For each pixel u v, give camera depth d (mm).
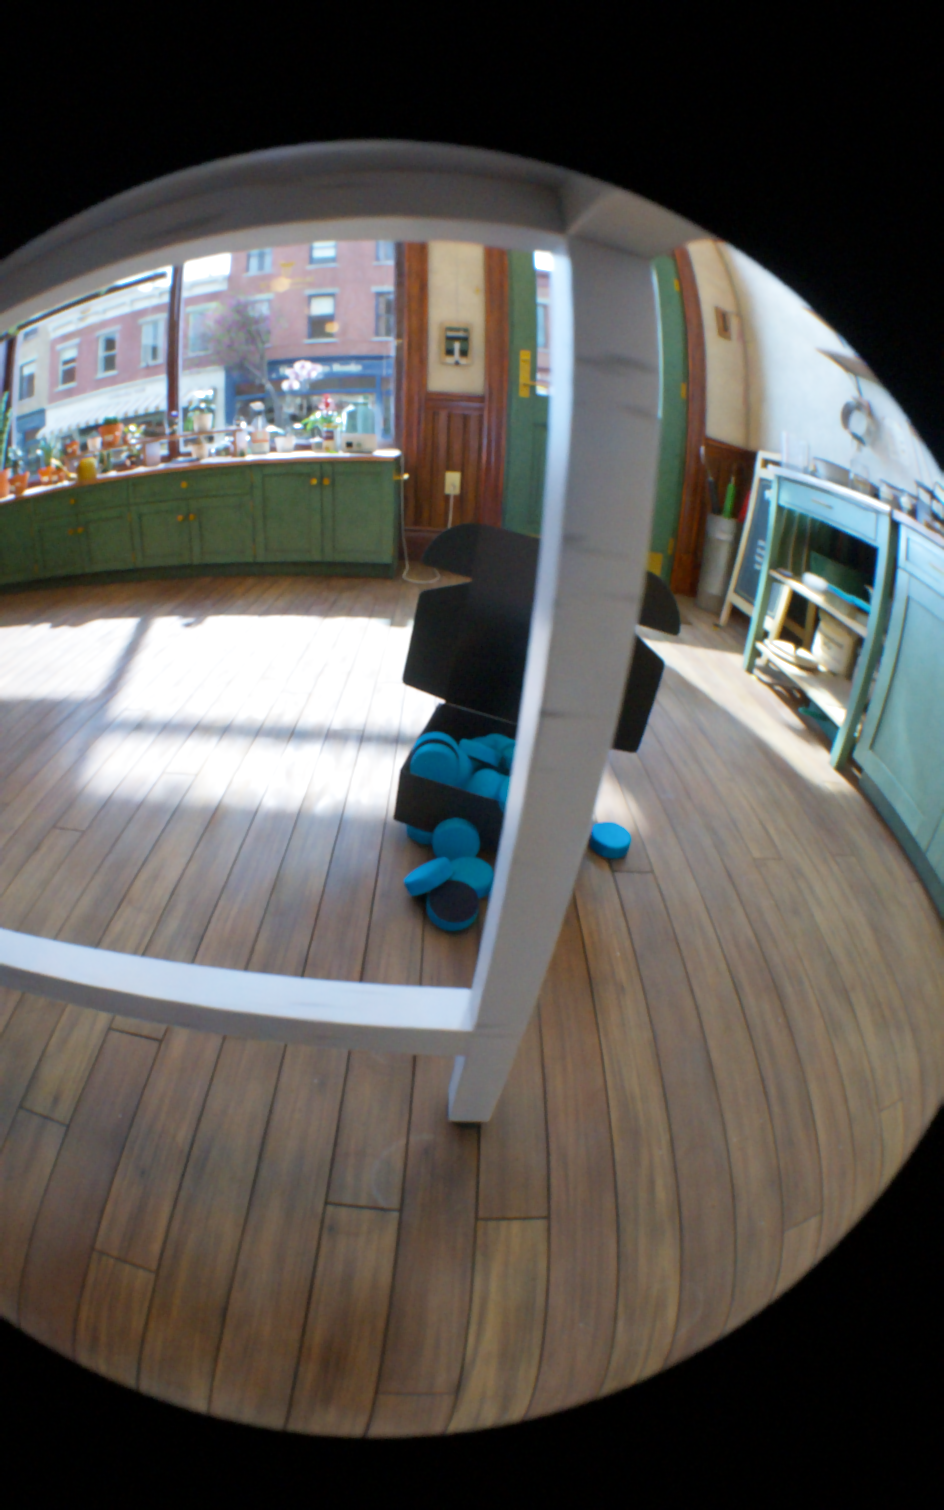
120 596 2495
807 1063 609
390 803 1150
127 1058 667
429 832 1033
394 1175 558
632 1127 587
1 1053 636
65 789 1176
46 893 910
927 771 866
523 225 161
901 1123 426
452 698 1145
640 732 973
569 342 204
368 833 1072
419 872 922
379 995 517
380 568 2611
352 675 1663
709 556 2397
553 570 277
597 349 201
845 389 1121
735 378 2004
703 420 2195
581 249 165
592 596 273
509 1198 527
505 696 1111
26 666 1806
